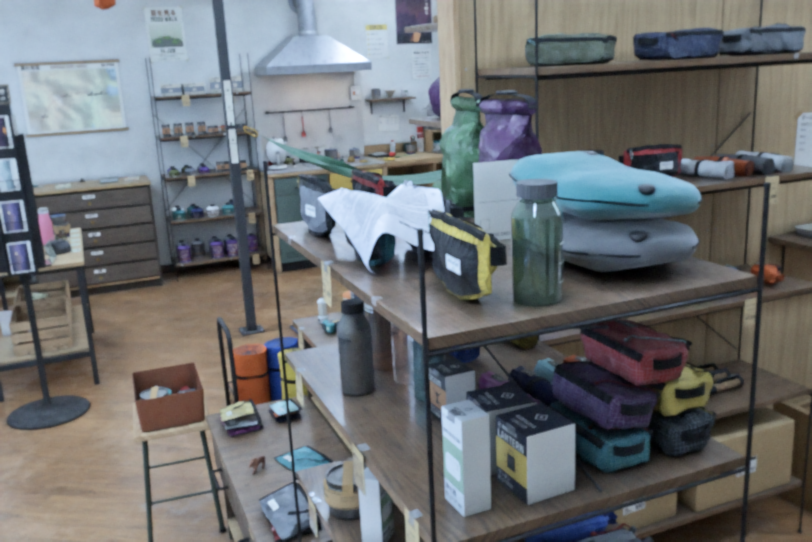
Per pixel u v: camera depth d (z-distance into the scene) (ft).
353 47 23.310
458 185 5.551
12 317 14.674
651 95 8.544
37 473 11.543
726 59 7.389
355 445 4.517
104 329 17.883
